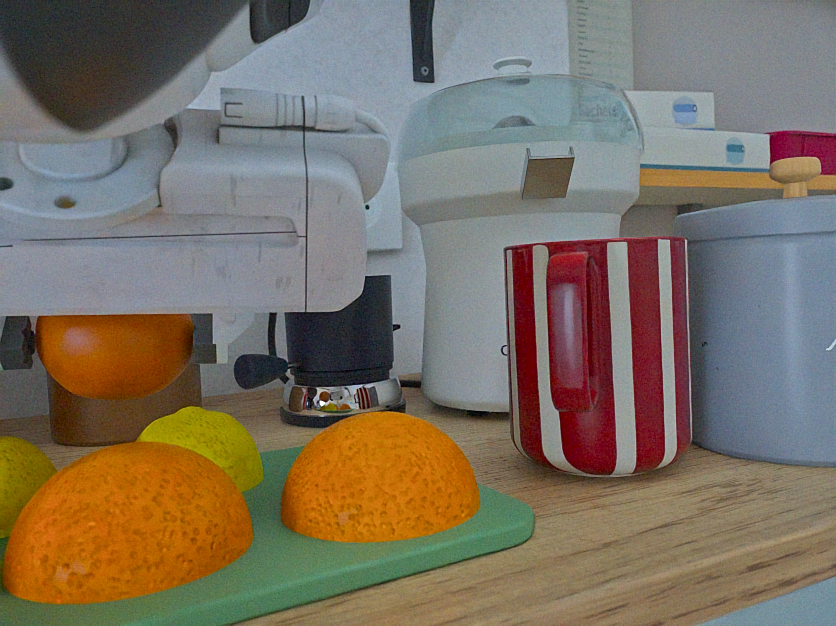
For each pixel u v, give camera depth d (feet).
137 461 0.717
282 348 2.085
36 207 0.701
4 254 0.782
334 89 2.140
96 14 0.239
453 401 1.508
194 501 0.705
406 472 0.781
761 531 0.809
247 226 0.824
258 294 0.903
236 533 0.733
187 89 0.646
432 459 0.805
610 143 1.424
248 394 1.977
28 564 0.659
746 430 1.099
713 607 0.749
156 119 0.630
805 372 1.045
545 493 0.979
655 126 2.925
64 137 0.590
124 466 0.708
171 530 0.675
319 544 0.756
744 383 1.097
